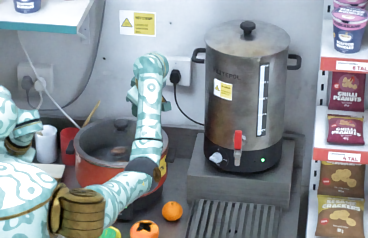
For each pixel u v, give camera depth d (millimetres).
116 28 3229
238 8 3143
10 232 2284
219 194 3137
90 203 2356
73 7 2956
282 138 3151
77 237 2358
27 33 3279
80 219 2350
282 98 3049
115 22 3220
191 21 3184
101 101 3361
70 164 3335
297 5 3113
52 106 3395
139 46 3248
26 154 2795
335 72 3133
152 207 3148
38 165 3291
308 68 3207
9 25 2874
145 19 3200
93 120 3366
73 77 3333
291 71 3220
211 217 3071
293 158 3300
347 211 3166
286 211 3135
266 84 2968
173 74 3215
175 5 3166
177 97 3317
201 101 3312
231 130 3037
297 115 3291
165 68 2764
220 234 3029
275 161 3134
